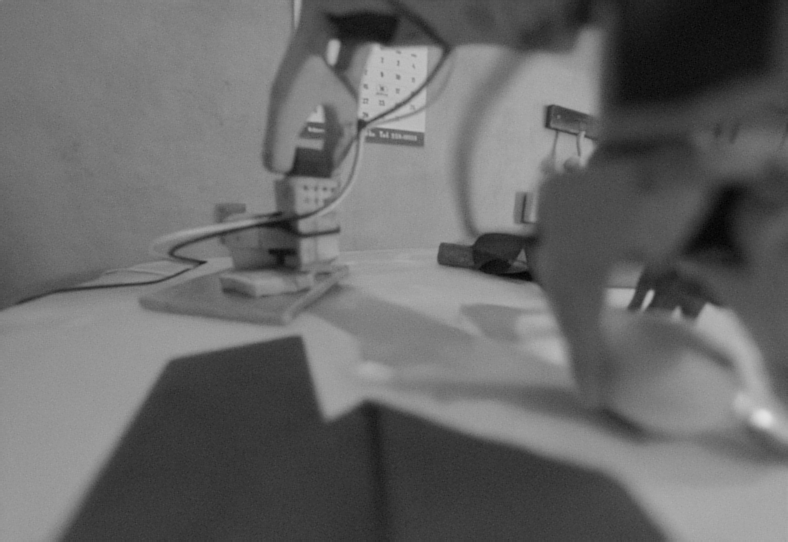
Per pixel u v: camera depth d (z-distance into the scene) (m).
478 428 0.095
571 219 0.068
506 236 0.091
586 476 0.065
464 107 0.515
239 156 0.413
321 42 0.136
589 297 0.075
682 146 0.058
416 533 0.056
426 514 0.059
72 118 0.321
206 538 0.054
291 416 0.096
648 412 0.078
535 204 0.092
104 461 0.071
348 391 0.115
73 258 0.369
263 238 0.219
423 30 0.110
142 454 0.074
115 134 0.345
